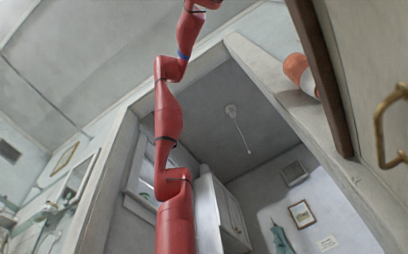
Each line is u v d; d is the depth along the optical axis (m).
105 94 1.865
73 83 1.770
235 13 1.638
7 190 1.542
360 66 0.217
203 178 1.939
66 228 0.877
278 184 2.266
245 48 1.078
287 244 1.702
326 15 0.224
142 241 1.048
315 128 0.491
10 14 1.385
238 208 2.119
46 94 1.785
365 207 0.337
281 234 1.810
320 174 2.069
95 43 1.624
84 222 0.795
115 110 1.829
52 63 1.652
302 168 2.165
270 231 1.963
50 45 1.575
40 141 2.032
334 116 0.333
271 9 1.366
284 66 0.627
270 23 1.191
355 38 0.198
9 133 1.801
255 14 1.483
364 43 0.189
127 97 1.879
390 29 0.146
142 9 1.541
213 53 1.466
